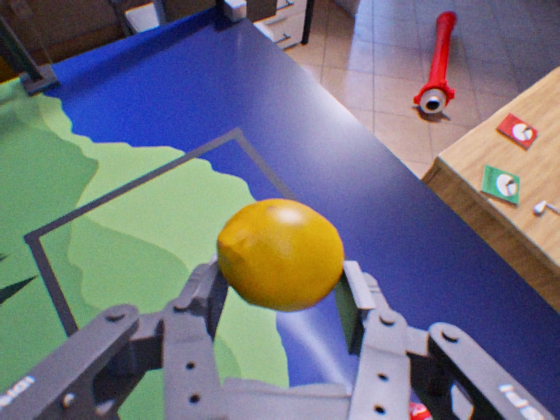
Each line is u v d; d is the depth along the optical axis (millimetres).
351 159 550
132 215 475
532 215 567
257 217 112
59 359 76
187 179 510
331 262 119
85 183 495
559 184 604
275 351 403
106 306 414
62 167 505
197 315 96
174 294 427
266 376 389
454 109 1730
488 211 586
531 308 450
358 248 475
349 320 118
